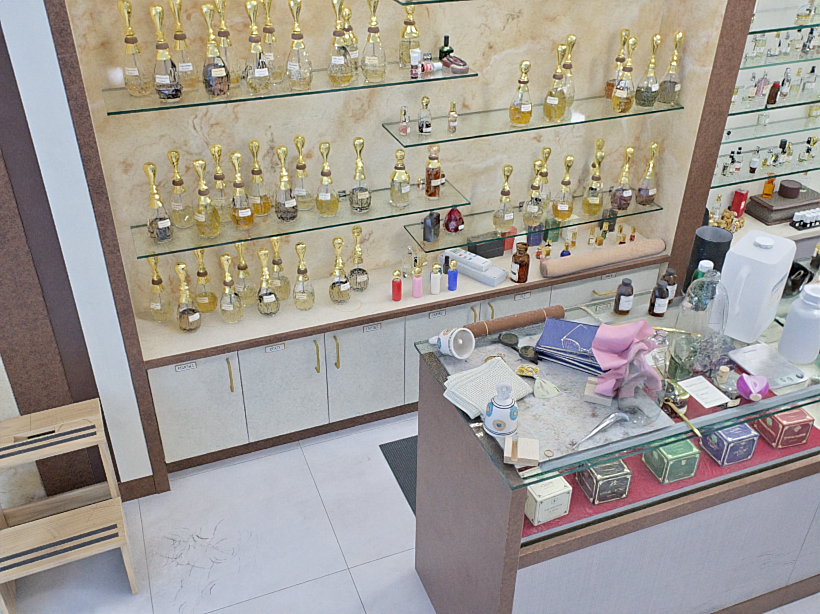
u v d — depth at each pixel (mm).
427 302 2860
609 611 2111
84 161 2145
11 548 2311
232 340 2648
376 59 2414
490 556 1885
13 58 1962
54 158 2115
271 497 2813
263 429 2907
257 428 2895
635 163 3267
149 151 2513
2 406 2429
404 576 2536
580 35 2871
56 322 2357
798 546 2315
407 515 2749
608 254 3064
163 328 2703
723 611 2342
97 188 2194
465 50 2734
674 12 2892
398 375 3017
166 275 2752
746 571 2278
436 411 2057
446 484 2094
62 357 2422
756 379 1931
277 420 2910
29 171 2113
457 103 2826
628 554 2002
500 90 2864
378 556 2600
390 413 3166
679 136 2987
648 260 3136
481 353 2085
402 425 3140
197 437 2815
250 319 2755
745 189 3593
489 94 2856
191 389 2701
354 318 2766
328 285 2952
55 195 2165
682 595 2213
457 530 2080
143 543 2639
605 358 1898
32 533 2357
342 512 2757
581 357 2003
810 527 2282
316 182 2780
